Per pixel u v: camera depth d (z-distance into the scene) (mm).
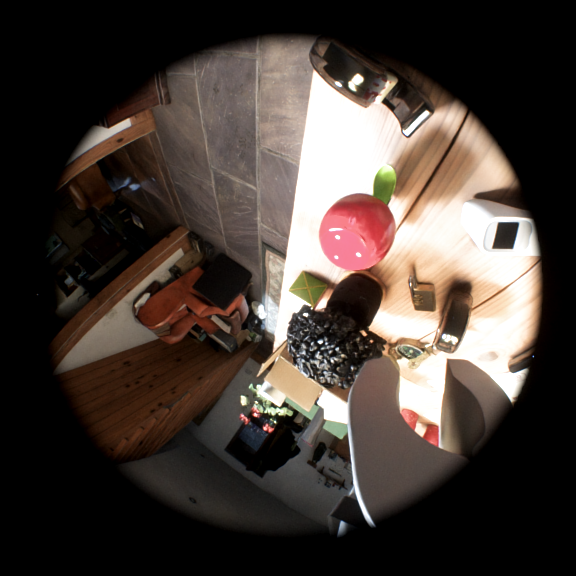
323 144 233
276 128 1023
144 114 1332
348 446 4142
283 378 670
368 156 216
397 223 252
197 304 2212
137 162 2004
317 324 257
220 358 3262
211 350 3323
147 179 2141
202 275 2269
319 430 773
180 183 1849
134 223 3487
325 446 4407
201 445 4109
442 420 135
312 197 294
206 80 999
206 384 2860
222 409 4648
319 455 4297
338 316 288
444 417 128
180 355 2896
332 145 229
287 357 410
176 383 2457
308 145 243
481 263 223
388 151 202
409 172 205
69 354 1762
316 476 4141
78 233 4929
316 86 192
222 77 948
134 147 1836
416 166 197
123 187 2575
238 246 2078
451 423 115
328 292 434
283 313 639
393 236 176
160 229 2975
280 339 839
